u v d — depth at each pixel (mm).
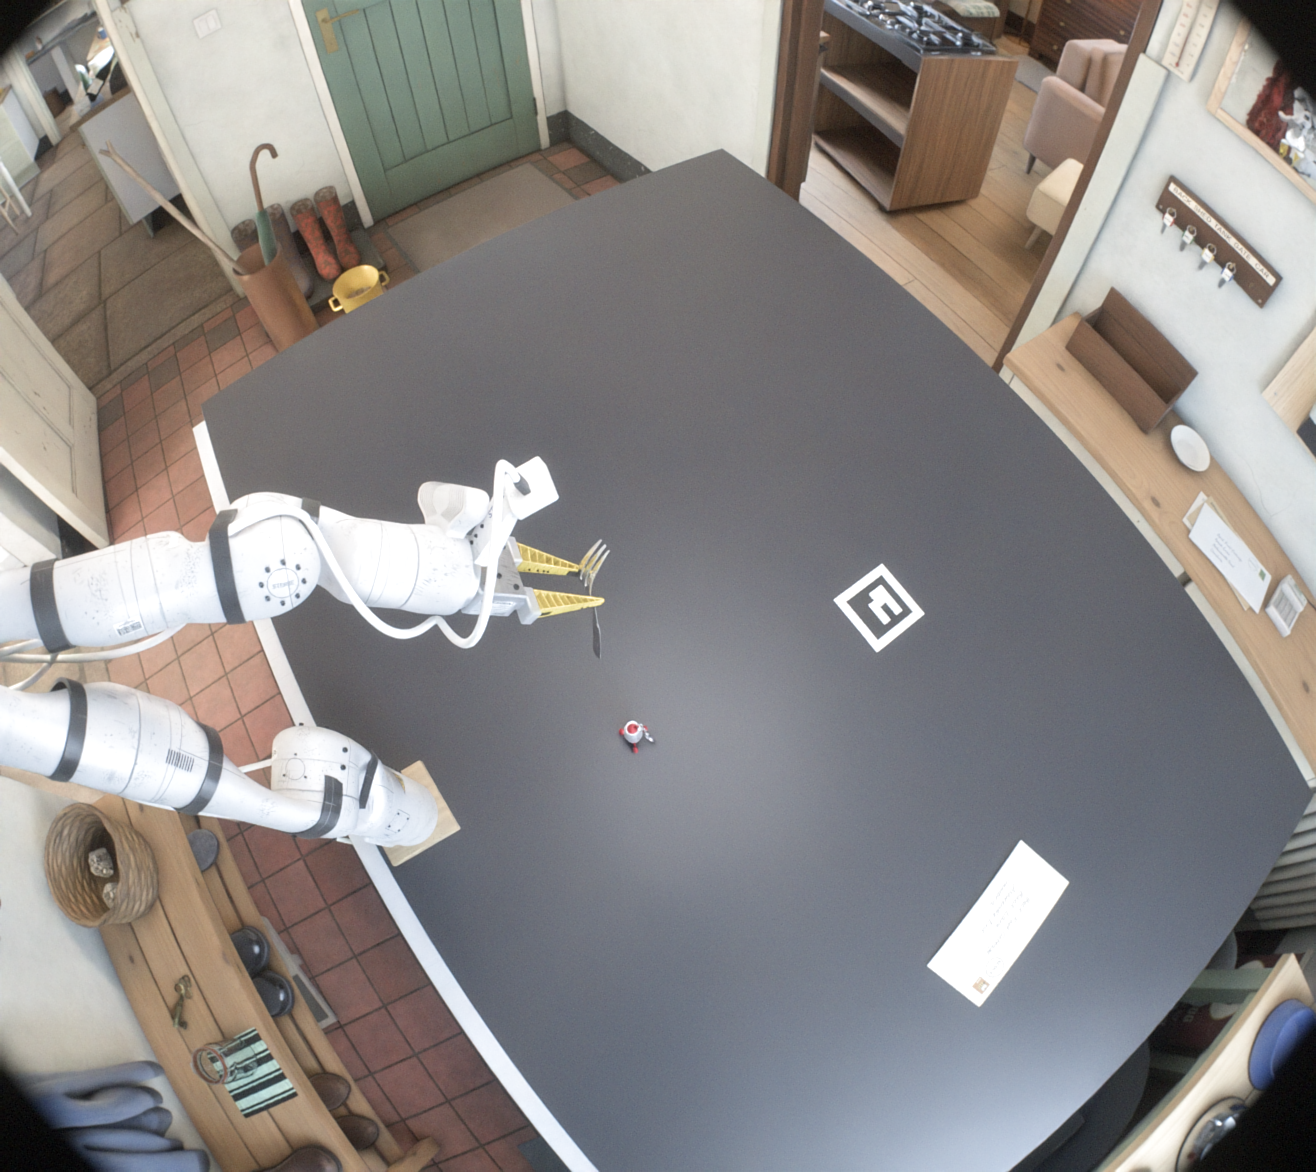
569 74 2606
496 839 917
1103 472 1189
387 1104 1411
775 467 1146
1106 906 822
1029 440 1162
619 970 838
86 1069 818
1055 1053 732
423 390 1239
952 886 862
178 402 2408
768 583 1063
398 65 2213
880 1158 692
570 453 1168
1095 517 1093
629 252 1374
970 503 1110
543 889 887
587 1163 715
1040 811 896
